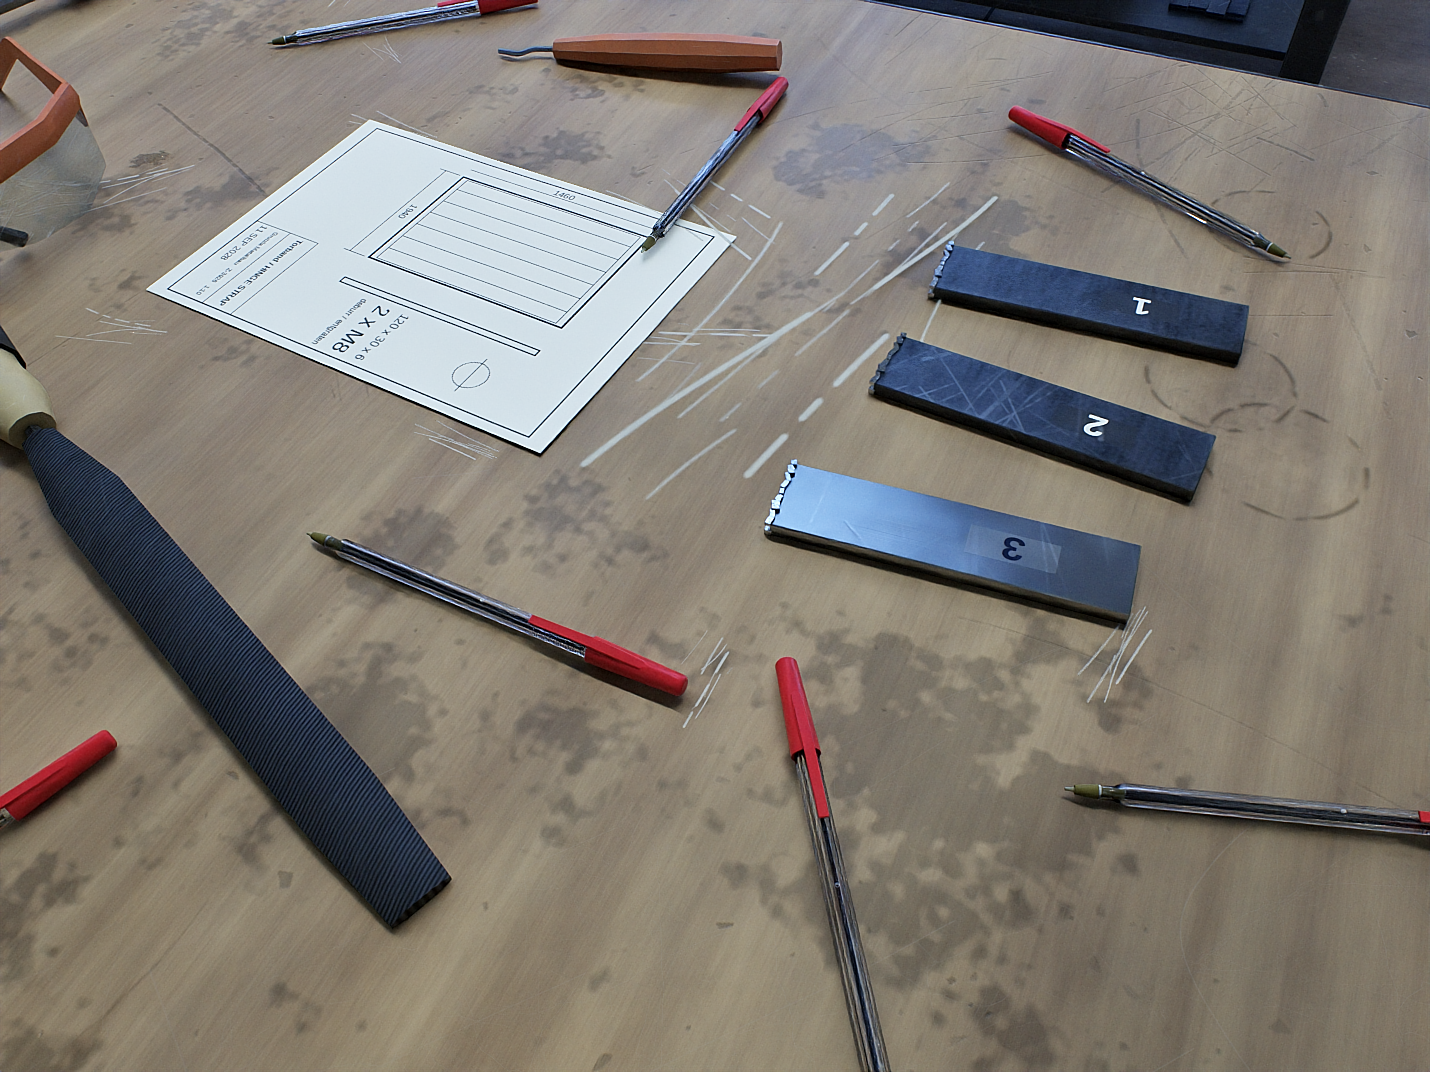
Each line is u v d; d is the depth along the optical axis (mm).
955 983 305
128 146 579
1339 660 362
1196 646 368
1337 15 1721
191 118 594
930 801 338
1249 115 557
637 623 382
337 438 442
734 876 326
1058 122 559
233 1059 300
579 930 318
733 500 414
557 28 638
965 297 473
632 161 553
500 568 399
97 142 583
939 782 342
